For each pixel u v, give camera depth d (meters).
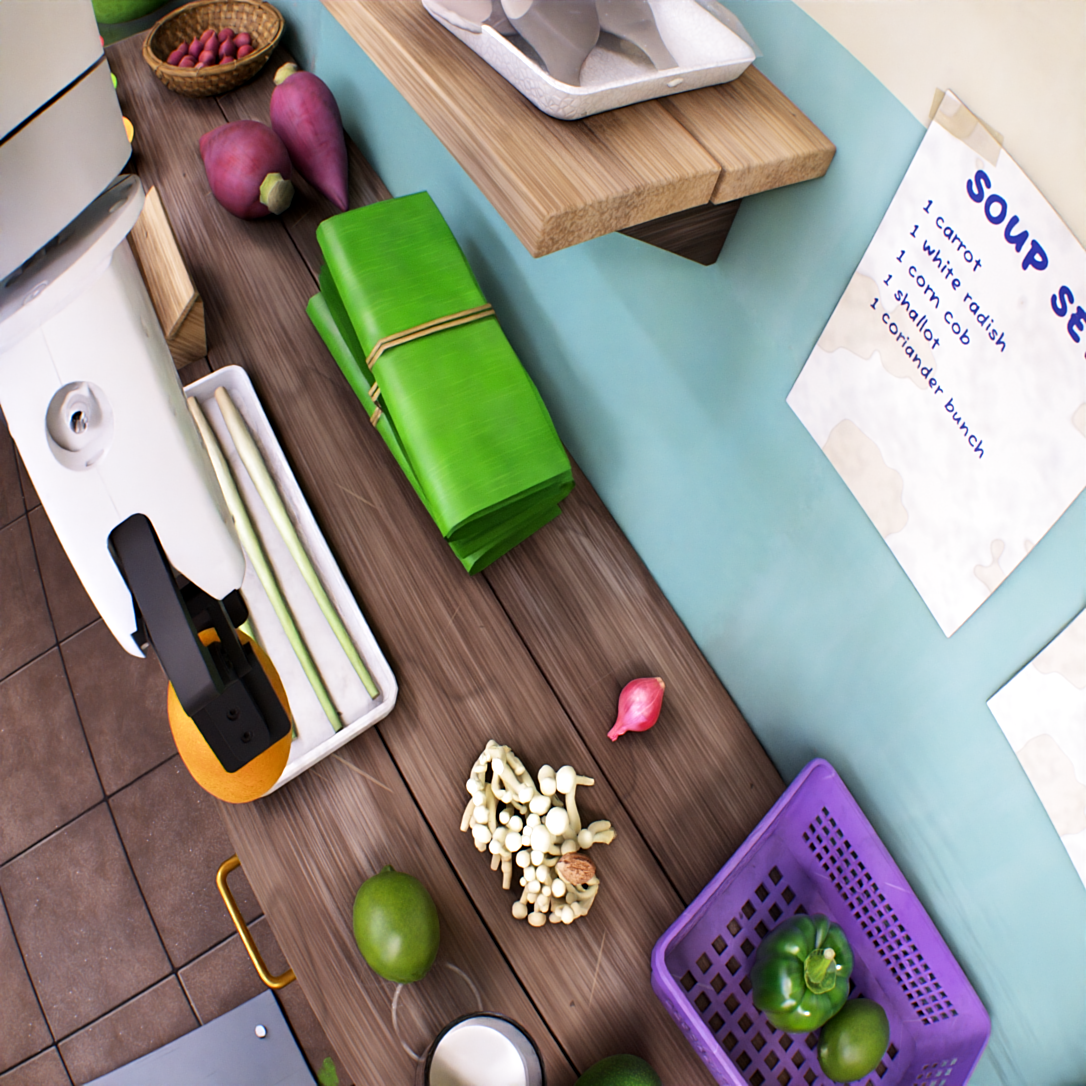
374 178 0.920
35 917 1.052
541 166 0.323
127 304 0.172
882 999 0.588
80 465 0.176
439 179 0.824
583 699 0.665
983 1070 0.544
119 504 0.184
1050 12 0.276
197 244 0.797
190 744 0.275
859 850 0.585
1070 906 0.432
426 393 0.639
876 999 0.587
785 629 0.624
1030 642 0.425
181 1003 1.085
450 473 0.616
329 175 0.841
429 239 0.714
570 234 0.327
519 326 0.796
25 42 0.126
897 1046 0.567
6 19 0.119
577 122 0.350
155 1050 1.017
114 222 0.171
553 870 0.561
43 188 0.146
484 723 0.632
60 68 0.139
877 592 0.530
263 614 0.619
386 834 0.567
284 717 0.278
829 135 0.436
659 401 0.663
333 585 0.640
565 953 0.558
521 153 0.325
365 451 0.725
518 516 0.691
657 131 0.367
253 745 0.265
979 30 0.320
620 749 0.652
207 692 0.200
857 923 0.600
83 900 1.104
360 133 0.939
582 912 0.546
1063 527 0.383
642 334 0.651
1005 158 0.336
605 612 0.711
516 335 0.806
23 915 1.044
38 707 1.232
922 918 0.548
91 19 0.151
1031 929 0.470
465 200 0.798
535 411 0.666
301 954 0.506
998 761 0.471
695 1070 0.532
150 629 0.195
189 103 0.922
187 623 0.199
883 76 0.386
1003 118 0.331
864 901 0.591
